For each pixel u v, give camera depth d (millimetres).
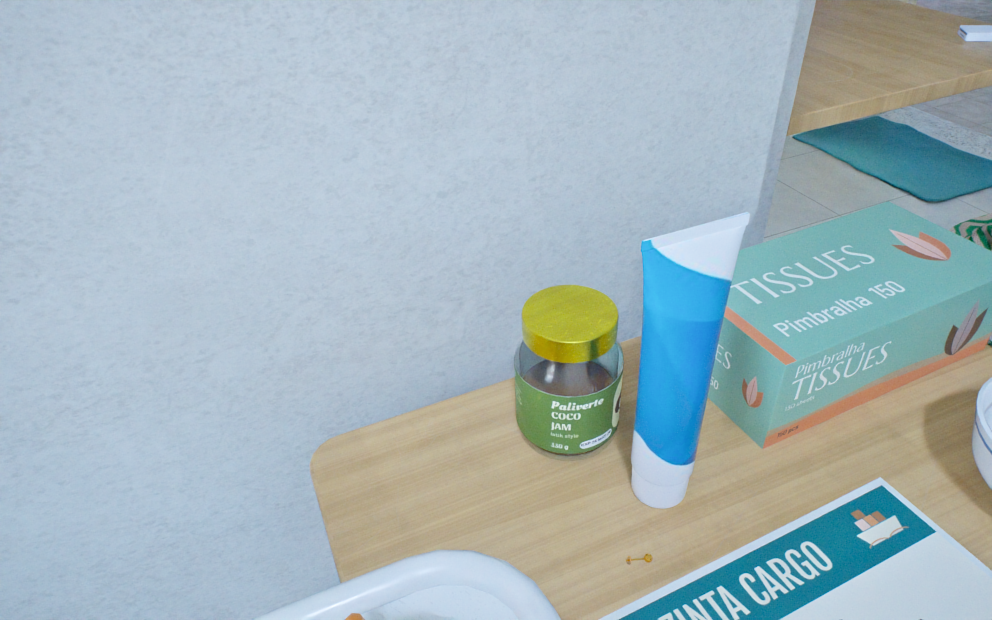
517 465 460
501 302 532
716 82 500
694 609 373
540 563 401
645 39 457
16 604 502
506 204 484
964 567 386
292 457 532
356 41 384
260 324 457
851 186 2311
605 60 454
